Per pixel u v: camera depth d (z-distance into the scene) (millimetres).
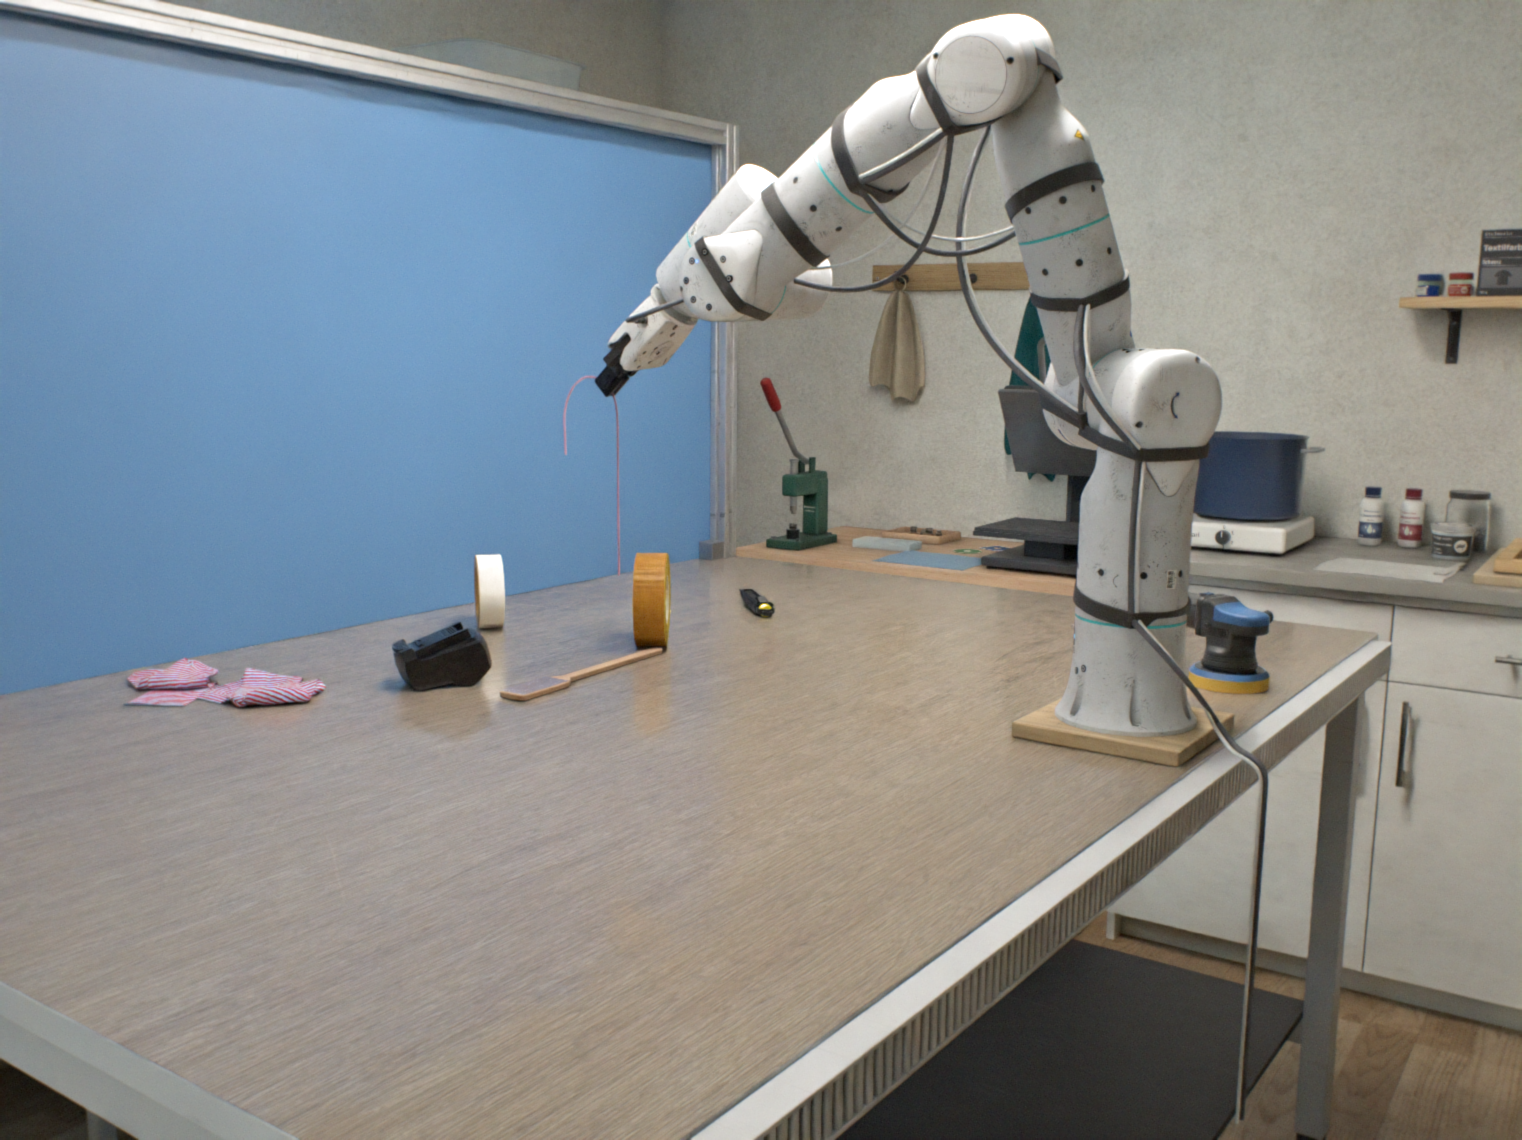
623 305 2636
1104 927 3218
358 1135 802
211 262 1935
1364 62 3105
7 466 1738
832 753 1550
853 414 3936
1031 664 1985
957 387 3750
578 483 2586
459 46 3476
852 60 3793
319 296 2084
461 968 1015
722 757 1531
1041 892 1173
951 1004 1008
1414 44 3047
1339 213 3174
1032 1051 2182
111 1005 954
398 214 2187
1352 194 3154
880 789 1428
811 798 1398
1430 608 2690
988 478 3735
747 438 4144
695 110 4093
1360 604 2749
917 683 1869
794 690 1826
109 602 1866
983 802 1391
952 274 3695
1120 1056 2169
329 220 2085
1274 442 2958
